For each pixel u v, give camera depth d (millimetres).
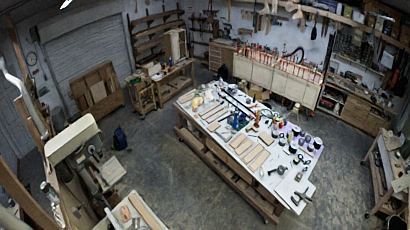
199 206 2380
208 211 2312
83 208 1596
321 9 2823
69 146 1158
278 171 1817
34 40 2640
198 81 5317
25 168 2807
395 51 1910
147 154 3195
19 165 2854
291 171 1808
